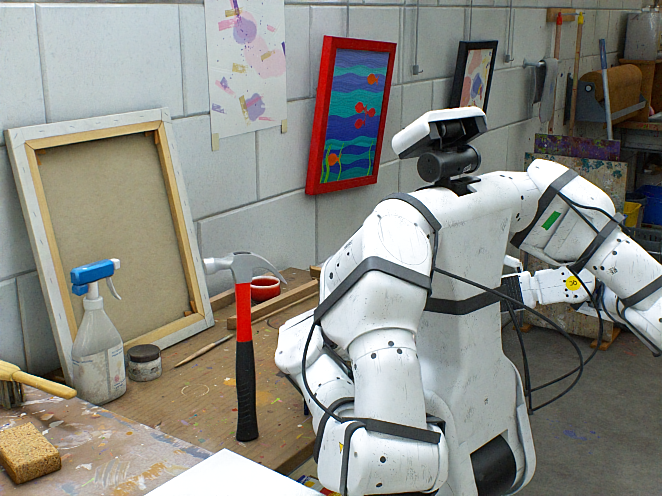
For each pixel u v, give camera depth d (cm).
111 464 110.8
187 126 180.0
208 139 186.6
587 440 284.9
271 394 148.3
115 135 159.3
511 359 351.2
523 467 136.2
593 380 331.3
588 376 335.0
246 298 125.3
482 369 126.6
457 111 120.9
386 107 244.2
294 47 208.6
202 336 174.5
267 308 185.3
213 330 177.8
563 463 270.4
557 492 254.0
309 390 104.1
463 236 119.5
